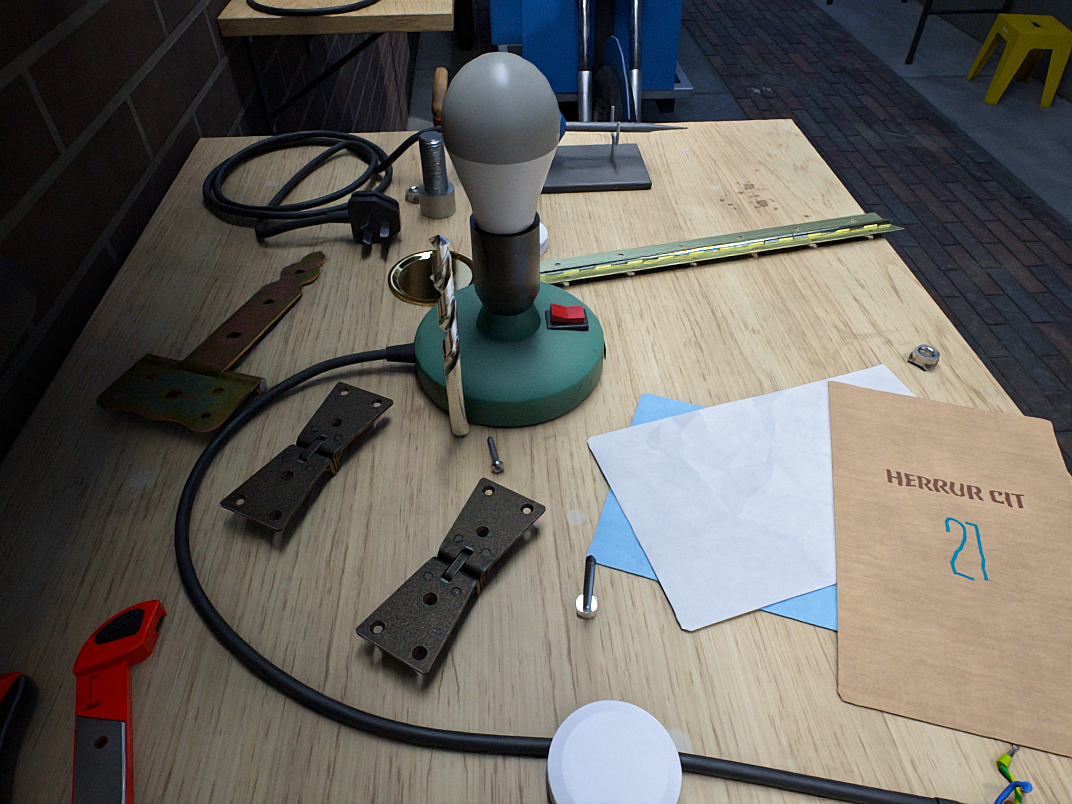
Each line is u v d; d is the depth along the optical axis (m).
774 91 2.864
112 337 0.487
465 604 0.328
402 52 2.594
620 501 0.383
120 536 0.370
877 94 2.834
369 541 0.368
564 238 0.577
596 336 0.445
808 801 0.281
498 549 0.347
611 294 0.522
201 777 0.287
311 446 0.396
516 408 0.414
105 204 0.547
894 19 3.505
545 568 0.357
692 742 0.297
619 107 1.730
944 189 2.279
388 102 2.154
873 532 0.367
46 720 0.303
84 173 0.521
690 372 0.462
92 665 0.310
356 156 0.682
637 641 0.329
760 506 0.381
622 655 0.324
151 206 0.621
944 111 2.714
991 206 2.201
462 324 0.444
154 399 0.426
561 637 0.330
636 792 0.268
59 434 0.422
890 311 0.508
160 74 0.651
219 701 0.309
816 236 0.574
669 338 0.486
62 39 0.502
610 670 0.319
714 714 0.305
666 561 0.356
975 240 2.061
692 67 3.043
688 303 0.515
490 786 0.285
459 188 0.637
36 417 0.432
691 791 0.284
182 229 0.587
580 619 0.337
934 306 0.512
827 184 0.642
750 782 0.286
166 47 0.666
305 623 0.335
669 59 2.042
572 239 0.576
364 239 0.550
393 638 0.314
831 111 2.716
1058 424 1.534
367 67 1.802
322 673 0.318
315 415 0.413
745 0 3.732
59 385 0.453
